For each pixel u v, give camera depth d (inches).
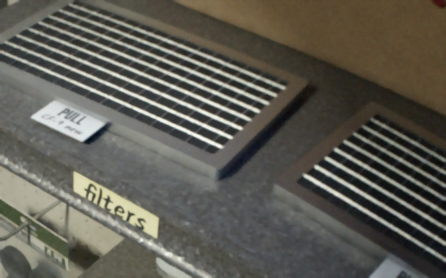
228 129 19.73
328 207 17.65
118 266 37.29
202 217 17.92
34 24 23.24
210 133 19.60
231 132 19.64
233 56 22.06
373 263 16.92
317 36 22.30
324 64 22.59
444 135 20.31
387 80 21.57
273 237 17.48
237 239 17.43
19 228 46.24
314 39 22.42
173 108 20.32
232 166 19.09
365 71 21.89
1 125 20.26
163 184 18.70
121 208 19.04
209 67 21.62
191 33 23.62
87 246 50.36
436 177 18.57
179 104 20.45
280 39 23.16
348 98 21.37
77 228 49.87
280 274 16.65
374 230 17.13
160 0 25.10
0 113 20.65
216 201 18.30
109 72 21.39
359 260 16.99
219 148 19.18
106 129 20.13
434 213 17.64
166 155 19.33
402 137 19.68
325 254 17.11
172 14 24.44
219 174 18.67
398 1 19.96
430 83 20.66
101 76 21.34
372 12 20.73
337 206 17.77
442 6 19.10
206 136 19.51
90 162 19.25
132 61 21.88
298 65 22.50
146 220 18.67
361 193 18.02
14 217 47.61
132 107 20.25
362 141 19.51
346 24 21.48
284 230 17.64
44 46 22.35
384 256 16.80
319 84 21.82
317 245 17.31
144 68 21.64
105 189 19.06
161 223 18.39
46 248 47.01
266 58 22.71
